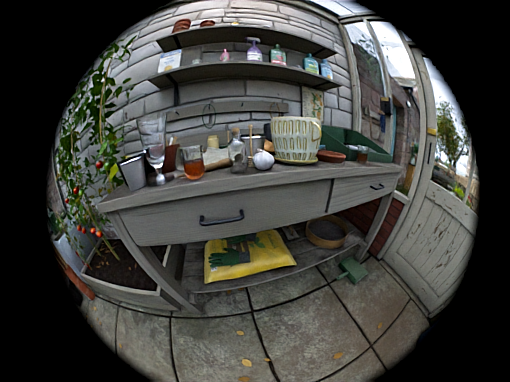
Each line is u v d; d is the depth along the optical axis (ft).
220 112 2.261
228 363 0.961
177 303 1.895
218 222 0.939
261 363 1.013
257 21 1.214
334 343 1.180
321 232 3.187
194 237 1.073
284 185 1.103
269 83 2.268
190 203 0.936
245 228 1.182
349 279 2.528
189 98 1.971
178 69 1.195
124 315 1.032
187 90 1.875
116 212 0.723
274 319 1.929
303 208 1.278
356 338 1.095
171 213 0.918
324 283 2.597
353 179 1.338
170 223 0.949
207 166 1.033
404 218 2.093
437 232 1.060
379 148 2.087
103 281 1.044
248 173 0.959
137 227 0.855
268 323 1.850
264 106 2.433
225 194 0.990
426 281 0.988
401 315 0.965
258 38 1.355
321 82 2.106
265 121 2.696
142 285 1.588
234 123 2.541
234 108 2.298
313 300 2.237
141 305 1.530
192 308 1.728
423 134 1.160
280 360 1.061
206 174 0.990
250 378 0.670
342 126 3.201
